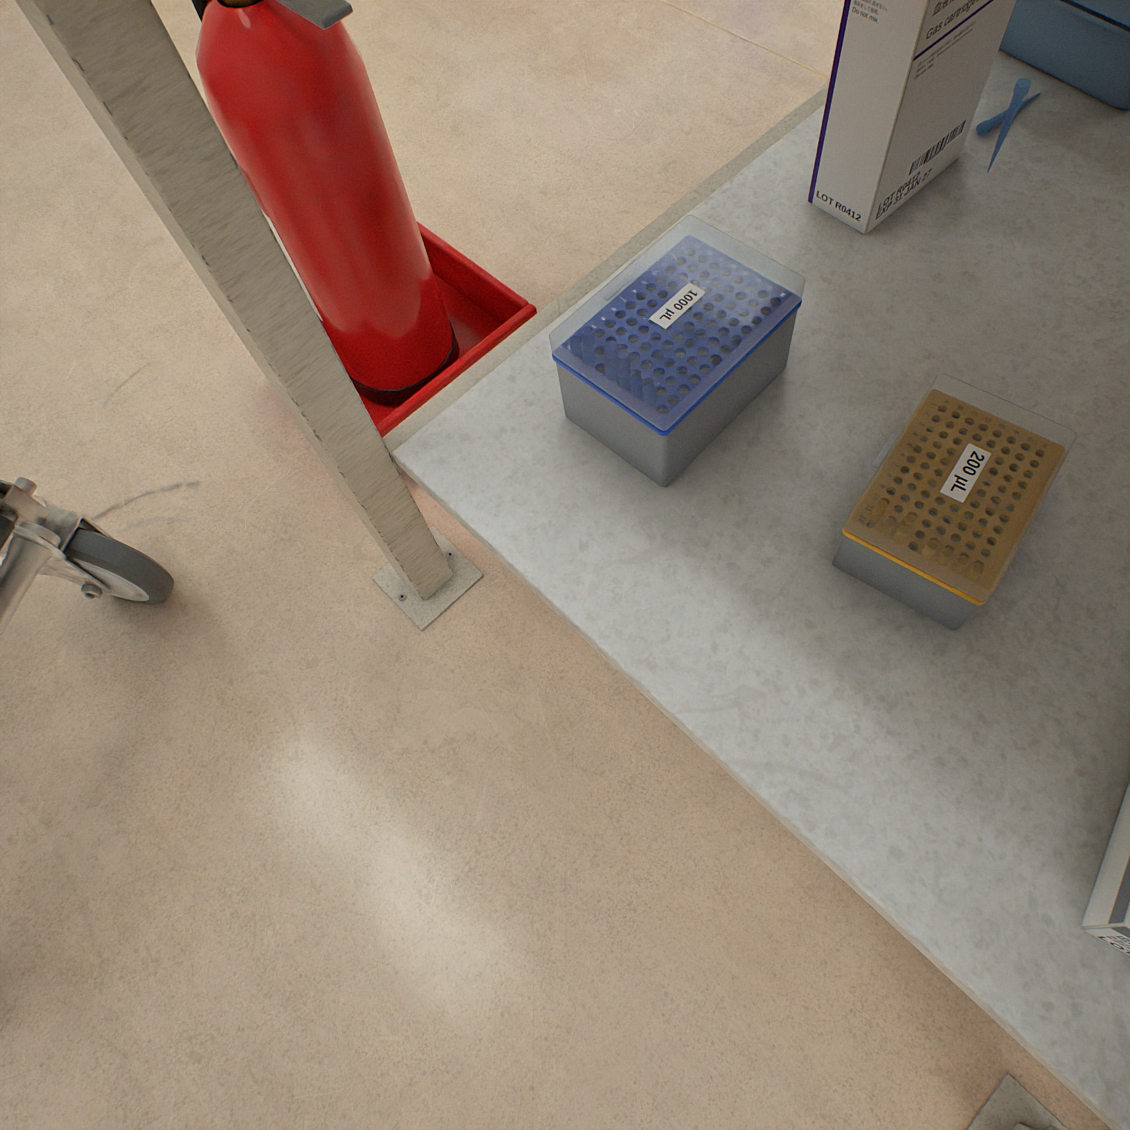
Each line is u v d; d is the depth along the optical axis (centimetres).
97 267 105.8
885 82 54.9
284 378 48.7
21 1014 65.4
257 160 61.5
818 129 71.6
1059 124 68.9
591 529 55.6
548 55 116.6
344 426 55.1
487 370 65.3
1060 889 42.8
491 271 97.9
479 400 61.6
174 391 94.5
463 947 64.4
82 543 71.2
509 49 118.2
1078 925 42.0
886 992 60.1
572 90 112.3
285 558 82.6
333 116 59.7
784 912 63.2
